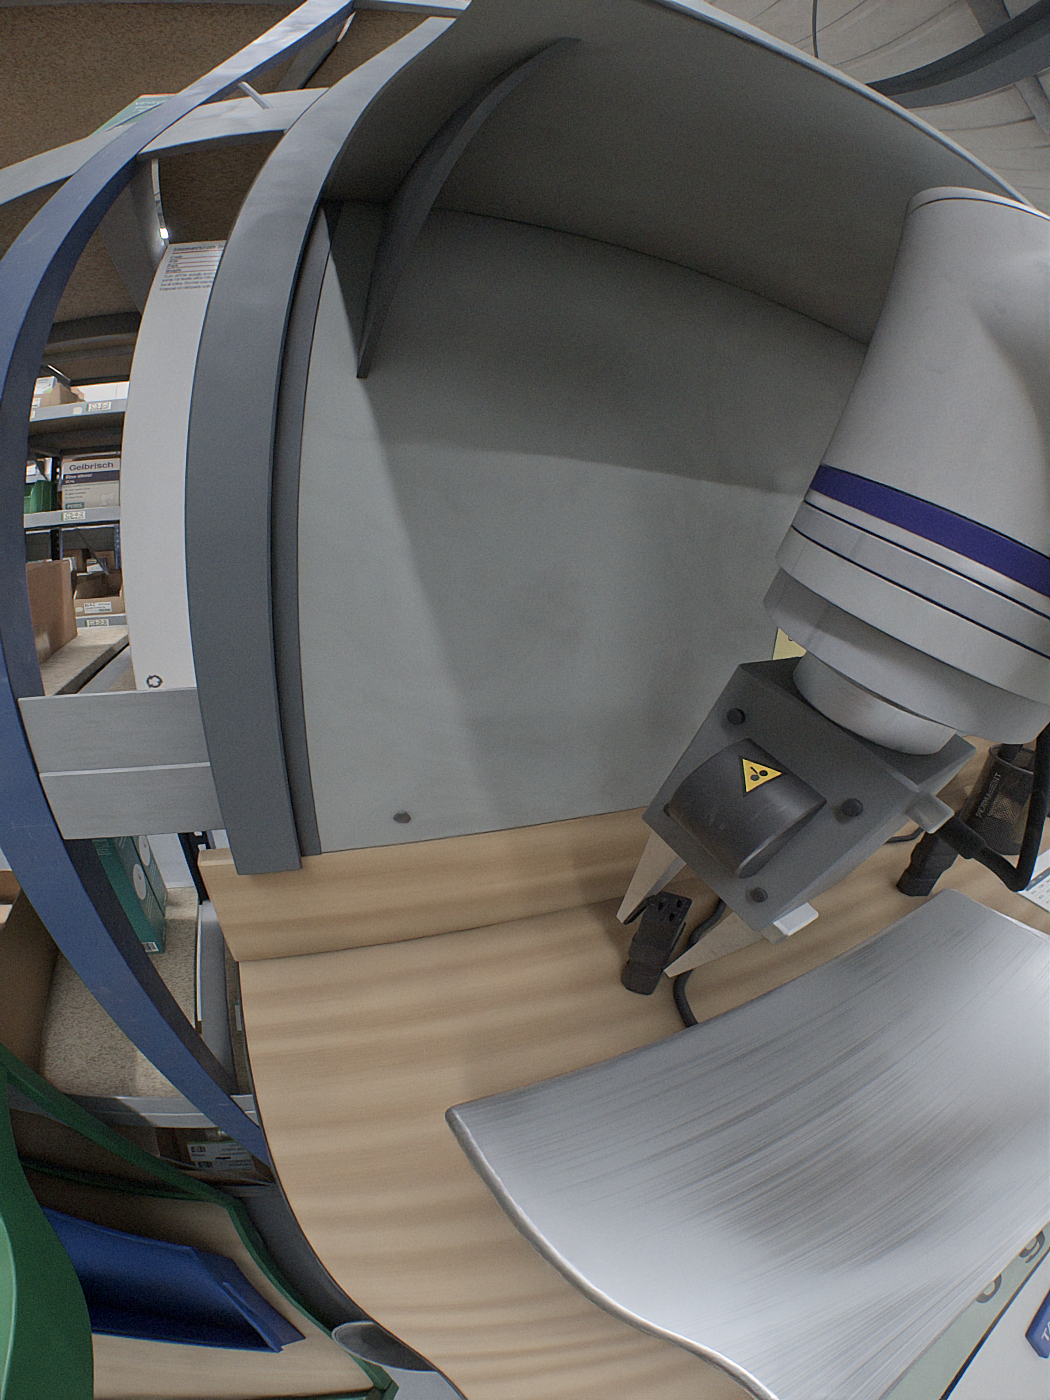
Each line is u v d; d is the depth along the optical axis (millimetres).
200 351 145
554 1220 78
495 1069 216
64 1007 437
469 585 234
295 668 219
